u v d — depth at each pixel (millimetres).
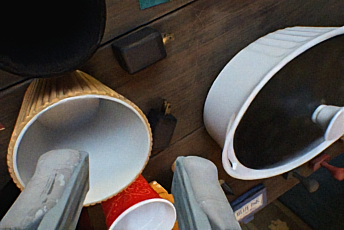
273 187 609
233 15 323
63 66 157
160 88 324
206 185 73
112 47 265
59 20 231
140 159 228
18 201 60
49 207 59
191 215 65
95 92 173
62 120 282
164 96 333
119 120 256
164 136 324
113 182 233
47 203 59
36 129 253
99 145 269
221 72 352
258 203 577
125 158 242
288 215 1851
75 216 69
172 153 393
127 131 245
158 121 310
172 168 402
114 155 252
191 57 323
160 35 256
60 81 197
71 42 183
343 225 1457
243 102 291
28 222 54
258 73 302
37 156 224
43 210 57
